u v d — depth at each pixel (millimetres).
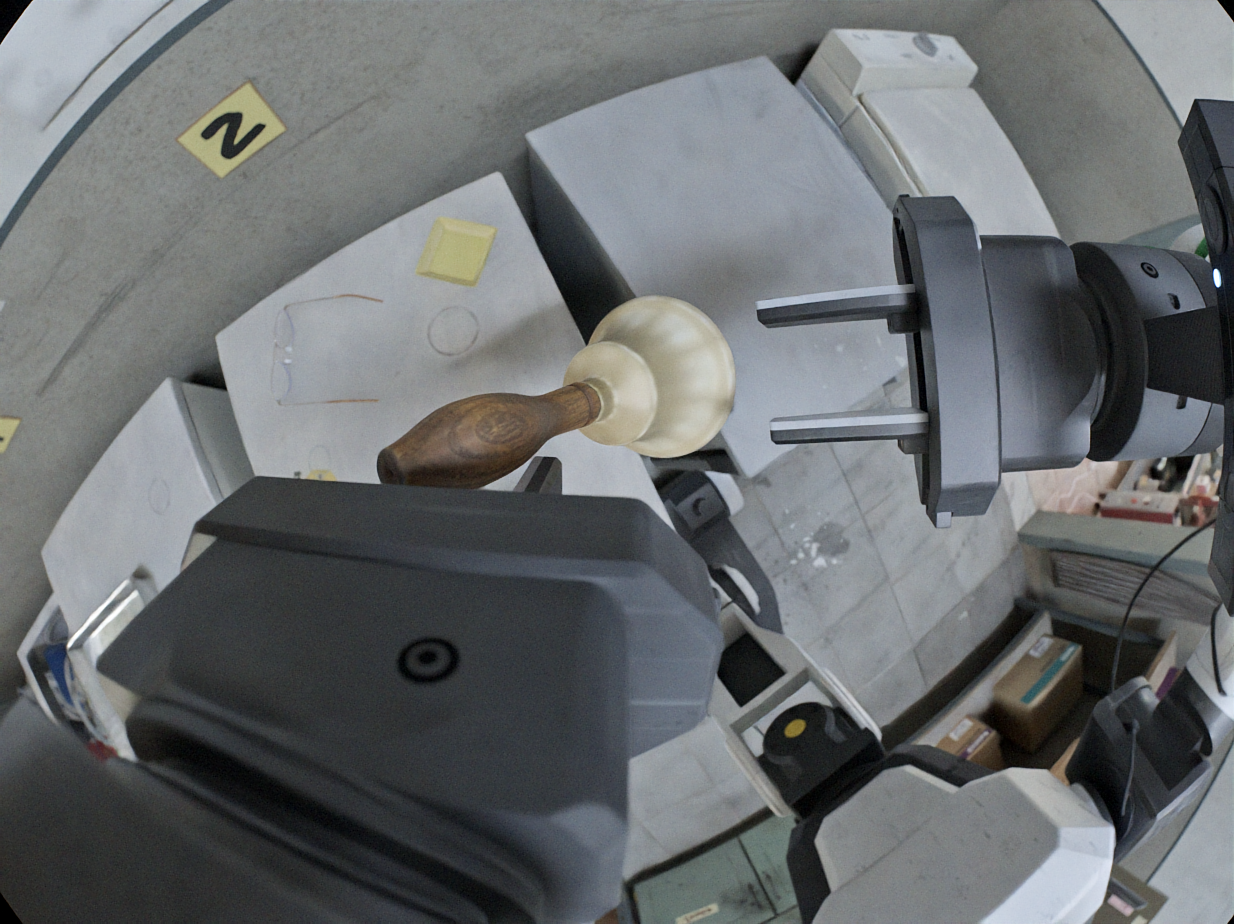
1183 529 860
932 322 134
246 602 58
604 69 574
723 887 1211
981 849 218
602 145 579
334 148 451
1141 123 434
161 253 377
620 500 92
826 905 264
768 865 1222
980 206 629
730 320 601
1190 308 77
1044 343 120
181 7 137
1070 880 145
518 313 575
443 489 92
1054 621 1541
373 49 340
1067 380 118
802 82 708
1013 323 123
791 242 610
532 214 940
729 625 754
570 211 618
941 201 131
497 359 573
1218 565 56
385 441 559
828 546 1523
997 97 785
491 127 595
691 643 78
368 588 66
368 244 549
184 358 591
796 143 611
